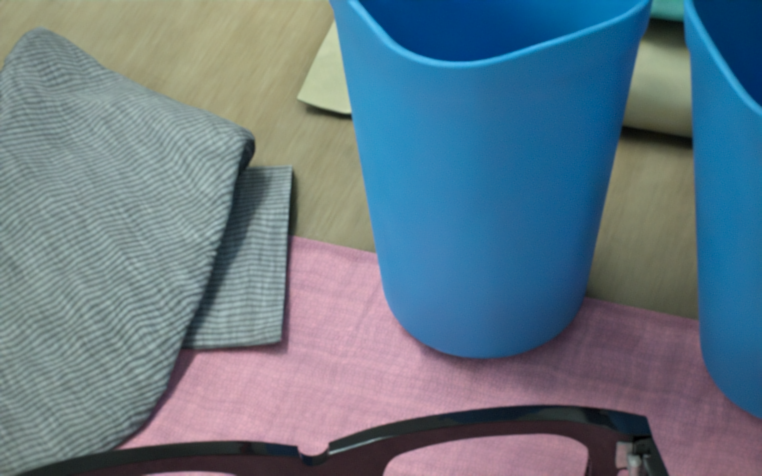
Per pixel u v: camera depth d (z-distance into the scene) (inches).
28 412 18.87
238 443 16.38
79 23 23.74
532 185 17.59
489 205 17.58
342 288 20.17
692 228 20.75
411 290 18.83
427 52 19.14
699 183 17.69
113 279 19.67
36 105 21.37
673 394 18.97
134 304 19.51
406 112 17.00
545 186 17.67
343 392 19.12
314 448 18.61
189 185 20.64
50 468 16.16
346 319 19.85
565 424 16.38
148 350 19.26
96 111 21.48
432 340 19.16
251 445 16.39
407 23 18.84
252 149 21.19
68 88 21.85
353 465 16.53
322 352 19.52
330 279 20.27
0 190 20.44
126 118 21.39
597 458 16.57
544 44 16.47
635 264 20.39
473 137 16.94
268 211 20.81
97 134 21.33
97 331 19.36
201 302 19.89
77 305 19.53
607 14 18.07
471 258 18.08
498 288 18.41
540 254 18.28
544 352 19.43
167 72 22.98
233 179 20.54
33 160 20.77
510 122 16.92
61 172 20.69
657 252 20.51
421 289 18.68
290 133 22.10
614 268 20.35
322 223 21.00
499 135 16.98
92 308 19.49
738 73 18.01
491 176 17.31
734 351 18.07
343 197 21.29
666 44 21.47
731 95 16.08
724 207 17.11
